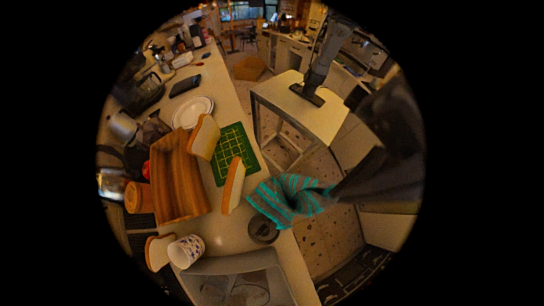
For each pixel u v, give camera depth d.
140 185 0.165
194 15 0.569
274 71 1.727
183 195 0.244
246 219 0.237
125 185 0.168
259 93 0.424
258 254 0.182
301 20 2.502
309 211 0.135
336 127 0.368
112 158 0.212
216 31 3.486
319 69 0.259
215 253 0.200
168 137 0.242
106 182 0.104
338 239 0.885
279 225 0.205
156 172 0.220
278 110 0.414
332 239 0.894
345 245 0.843
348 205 1.026
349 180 0.087
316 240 0.908
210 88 0.406
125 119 0.222
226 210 0.154
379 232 0.573
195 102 0.363
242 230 0.227
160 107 0.388
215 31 3.462
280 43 1.103
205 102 0.354
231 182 0.162
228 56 2.386
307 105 0.403
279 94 0.423
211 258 0.184
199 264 0.153
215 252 0.201
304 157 0.520
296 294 0.148
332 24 0.102
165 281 0.118
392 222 0.439
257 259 0.163
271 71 1.928
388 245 0.416
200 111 0.348
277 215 0.221
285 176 0.276
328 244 0.876
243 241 0.217
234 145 0.301
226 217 0.237
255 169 0.278
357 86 0.079
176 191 0.247
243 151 0.295
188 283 0.109
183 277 0.111
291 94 0.425
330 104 0.415
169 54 0.546
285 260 0.196
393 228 0.414
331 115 0.389
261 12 3.902
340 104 0.421
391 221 0.452
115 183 0.134
